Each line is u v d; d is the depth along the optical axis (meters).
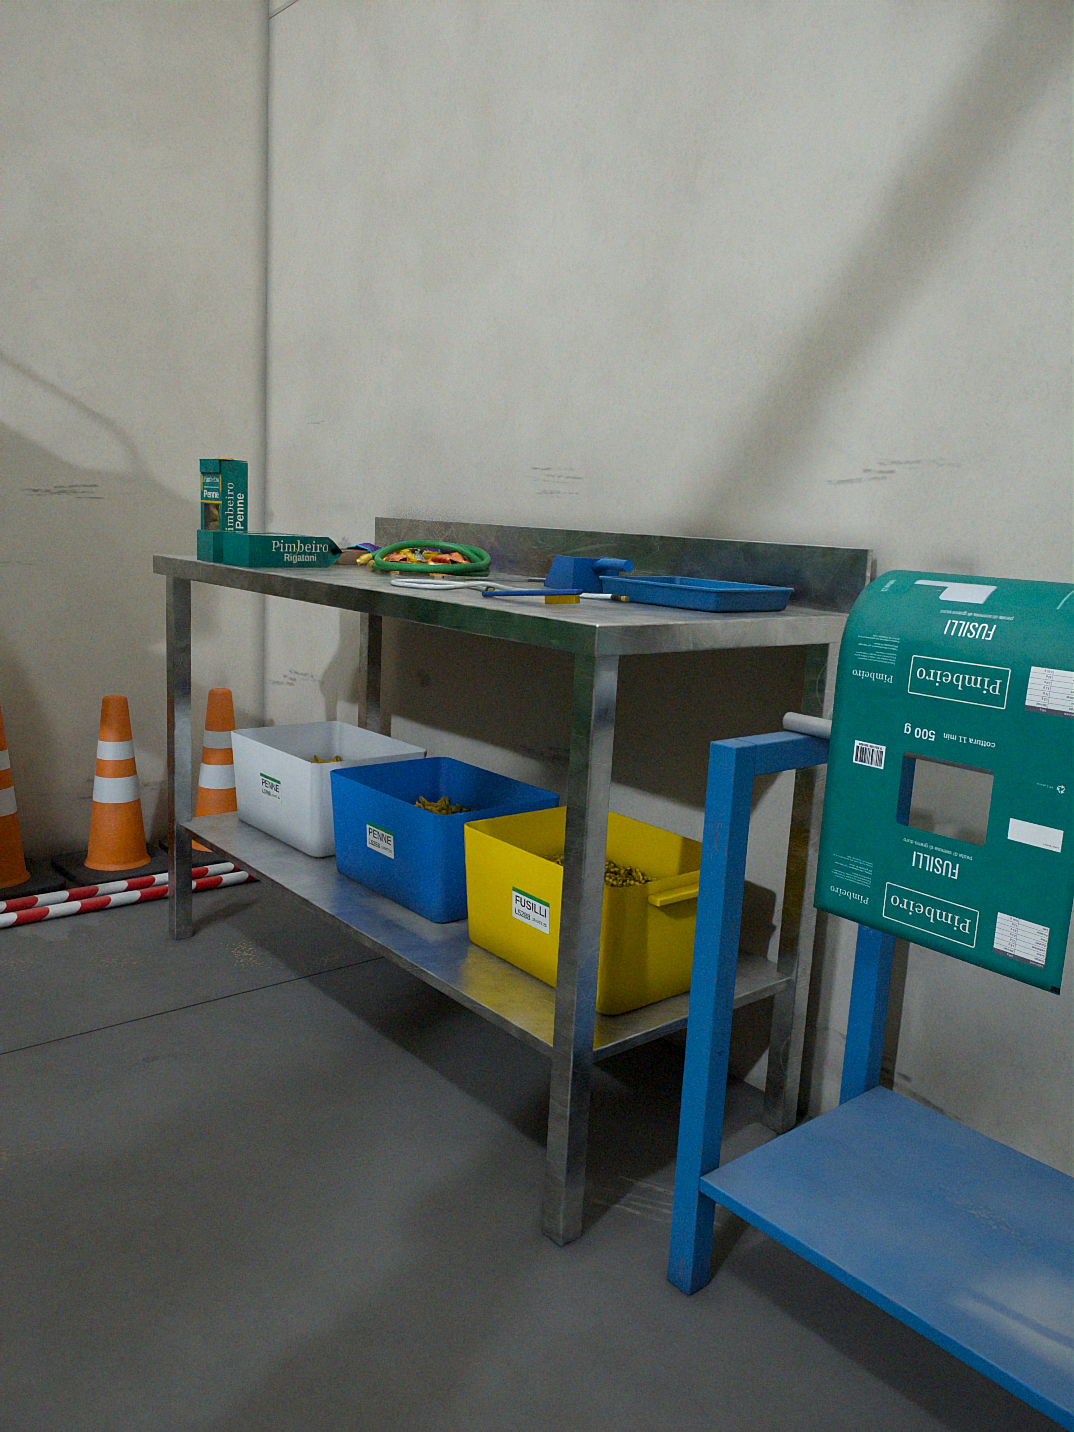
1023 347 1.497
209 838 2.328
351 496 2.836
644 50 1.970
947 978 1.655
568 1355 1.308
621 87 2.018
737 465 1.882
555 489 2.239
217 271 2.996
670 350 1.977
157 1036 2.026
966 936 1.191
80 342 2.803
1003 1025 1.593
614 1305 1.395
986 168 1.517
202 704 3.179
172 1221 1.512
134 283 2.863
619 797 2.165
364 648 2.674
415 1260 1.459
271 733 2.517
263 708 3.305
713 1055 1.363
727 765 1.300
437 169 2.456
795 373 1.779
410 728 2.710
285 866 2.174
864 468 1.696
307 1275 1.420
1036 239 1.473
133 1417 1.188
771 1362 1.313
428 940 1.839
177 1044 2.001
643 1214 1.581
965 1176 1.417
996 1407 1.263
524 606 1.513
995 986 1.598
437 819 1.862
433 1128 1.773
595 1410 1.229
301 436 3.009
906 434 1.638
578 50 2.095
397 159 2.569
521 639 1.431
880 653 1.246
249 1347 1.294
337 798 2.113
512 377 2.315
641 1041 1.552
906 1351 1.343
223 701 3.013
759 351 1.829
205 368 3.020
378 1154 1.693
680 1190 1.413
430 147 2.469
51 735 2.921
